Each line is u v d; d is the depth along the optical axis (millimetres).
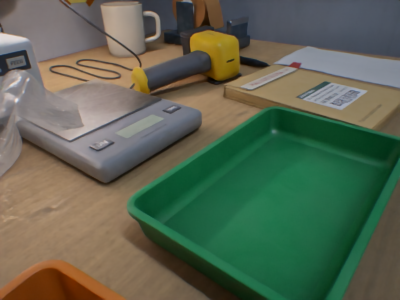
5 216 243
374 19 625
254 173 280
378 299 179
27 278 162
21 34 583
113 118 326
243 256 203
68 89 401
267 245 210
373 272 195
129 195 262
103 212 245
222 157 283
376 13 618
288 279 188
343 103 376
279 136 337
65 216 242
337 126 302
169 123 319
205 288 187
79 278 160
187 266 201
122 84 495
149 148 297
